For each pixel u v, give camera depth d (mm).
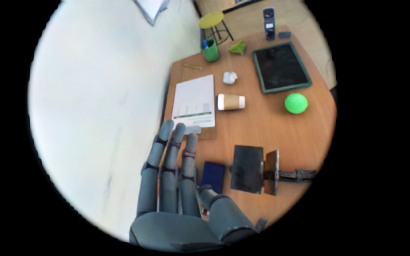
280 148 392
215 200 100
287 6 1719
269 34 610
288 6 1709
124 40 616
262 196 350
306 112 402
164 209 100
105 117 458
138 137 574
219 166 442
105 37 520
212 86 646
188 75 777
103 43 507
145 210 88
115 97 513
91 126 406
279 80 492
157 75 806
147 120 647
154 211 91
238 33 1904
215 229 65
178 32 1285
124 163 482
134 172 512
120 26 607
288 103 406
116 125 491
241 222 62
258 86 538
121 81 555
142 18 785
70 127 349
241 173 300
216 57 722
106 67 502
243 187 283
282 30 620
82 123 383
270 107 473
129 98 576
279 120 435
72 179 316
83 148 368
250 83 562
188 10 1846
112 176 427
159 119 733
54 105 322
